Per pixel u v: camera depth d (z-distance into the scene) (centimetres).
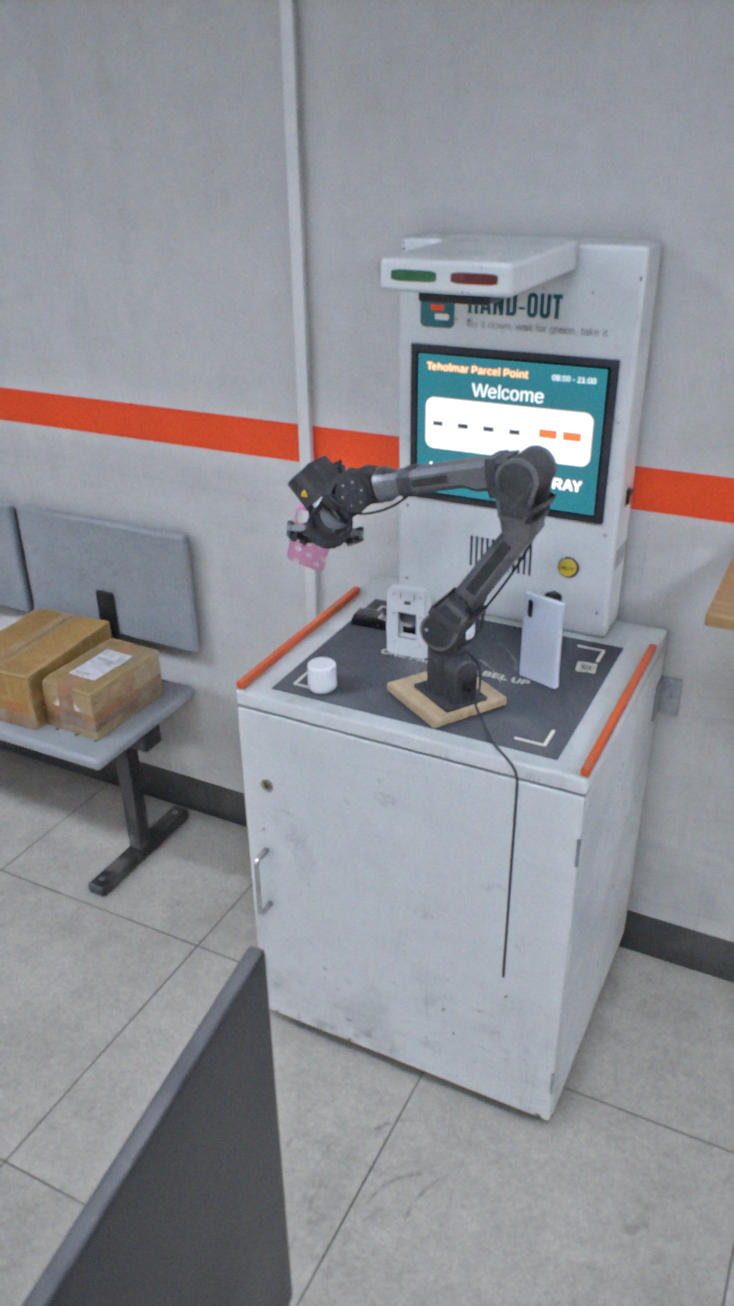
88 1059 201.0
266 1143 53.9
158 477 228.3
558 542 180.0
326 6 167.7
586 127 157.8
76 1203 174.2
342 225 182.8
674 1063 198.0
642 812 208.1
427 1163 179.9
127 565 238.8
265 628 233.3
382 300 185.6
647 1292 159.6
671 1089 192.8
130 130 193.9
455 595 160.1
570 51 154.3
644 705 180.2
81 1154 182.5
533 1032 172.7
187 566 231.1
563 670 173.7
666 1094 191.8
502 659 177.5
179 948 227.6
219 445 216.6
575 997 177.9
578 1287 160.4
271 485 215.0
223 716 252.4
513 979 169.4
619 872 196.3
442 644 156.5
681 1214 170.8
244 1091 49.5
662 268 161.6
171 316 208.0
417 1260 164.6
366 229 181.1
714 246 156.8
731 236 155.2
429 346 174.4
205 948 227.5
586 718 160.1
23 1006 213.3
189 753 264.2
